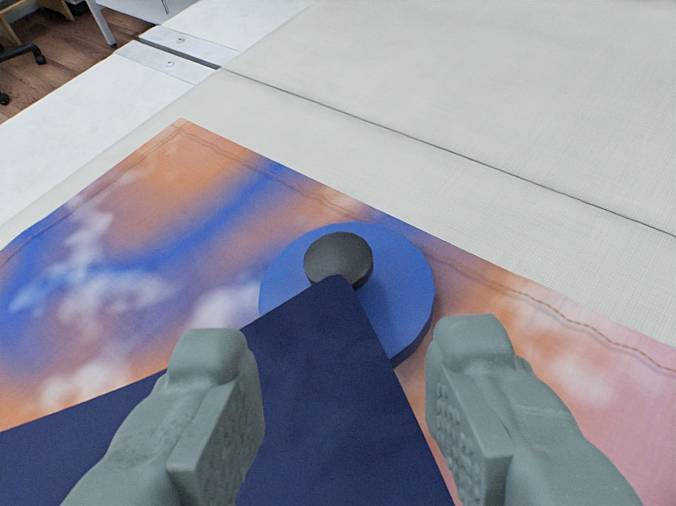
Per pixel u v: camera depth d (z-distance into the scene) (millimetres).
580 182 221
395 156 249
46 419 183
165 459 83
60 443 176
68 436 177
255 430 114
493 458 79
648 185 214
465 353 102
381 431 154
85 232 246
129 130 302
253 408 112
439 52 304
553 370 168
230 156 267
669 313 175
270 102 296
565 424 87
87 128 311
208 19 384
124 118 311
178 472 81
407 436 151
